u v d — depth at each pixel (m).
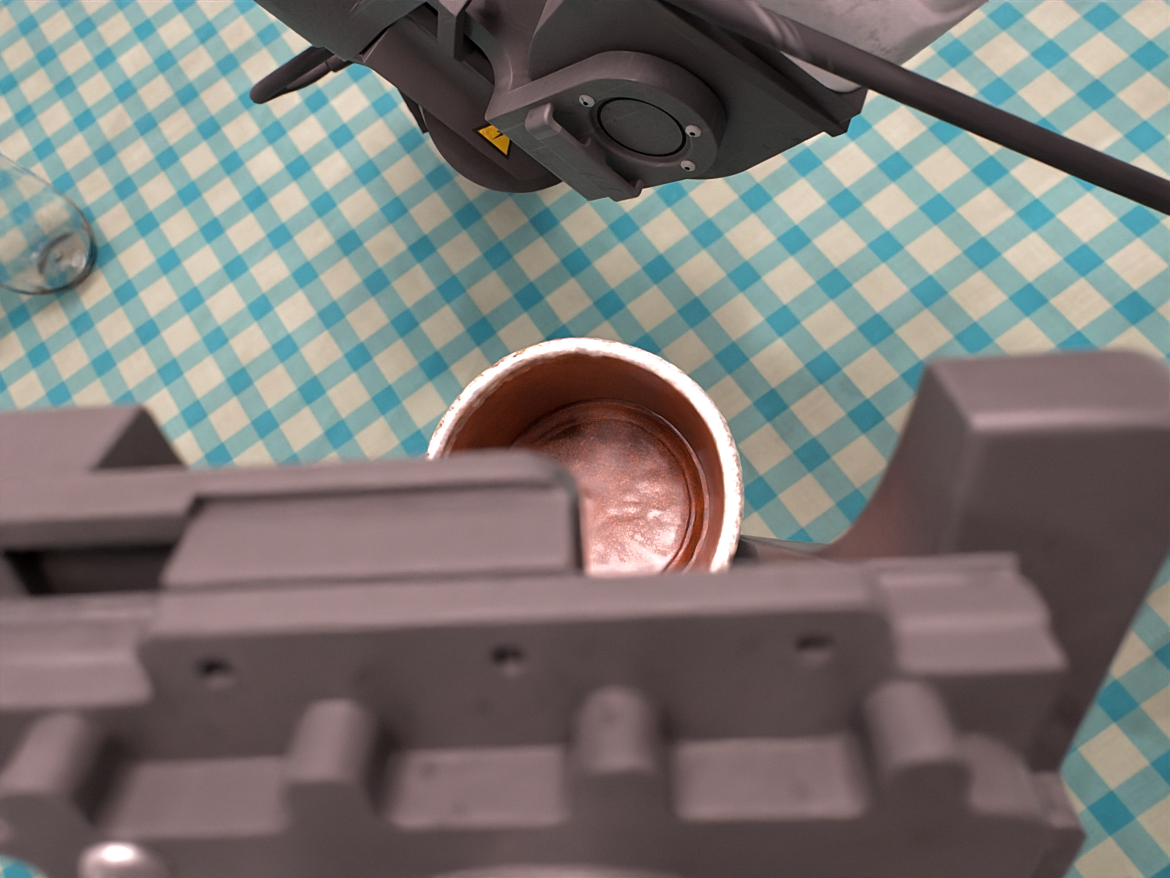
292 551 0.063
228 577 0.061
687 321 0.380
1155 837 0.302
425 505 0.065
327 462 0.068
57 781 0.059
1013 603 0.061
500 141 0.238
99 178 0.462
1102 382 0.070
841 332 0.366
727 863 0.064
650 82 0.171
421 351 0.401
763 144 0.189
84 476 0.069
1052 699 0.060
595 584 0.056
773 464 0.358
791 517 0.351
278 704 0.061
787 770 0.062
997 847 0.062
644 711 0.059
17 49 0.495
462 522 0.064
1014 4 0.388
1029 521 0.074
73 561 0.071
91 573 0.072
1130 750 0.310
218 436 0.410
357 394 0.402
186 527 0.066
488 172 0.248
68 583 0.073
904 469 0.083
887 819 0.059
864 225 0.376
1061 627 0.082
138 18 0.484
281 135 0.447
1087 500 0.072
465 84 0.225
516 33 0.202
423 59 0.219
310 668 0.058
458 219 0.415
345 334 0.411
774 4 0.150
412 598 0.057
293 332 0.417
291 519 0.065
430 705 0.061
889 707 0.058
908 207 0.374
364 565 0.061
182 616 0.057
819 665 0.058
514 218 0.409
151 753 0.065
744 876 0.065
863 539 0.097
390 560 0.061
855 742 0.062
